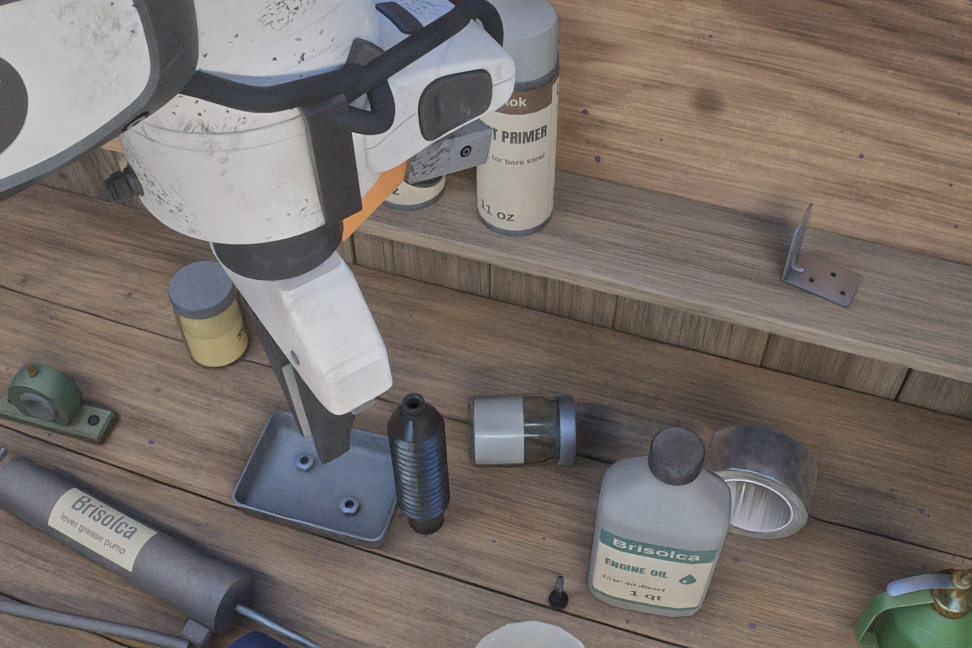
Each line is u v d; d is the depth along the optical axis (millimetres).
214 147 307
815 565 962
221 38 281
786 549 973
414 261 1182
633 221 945
